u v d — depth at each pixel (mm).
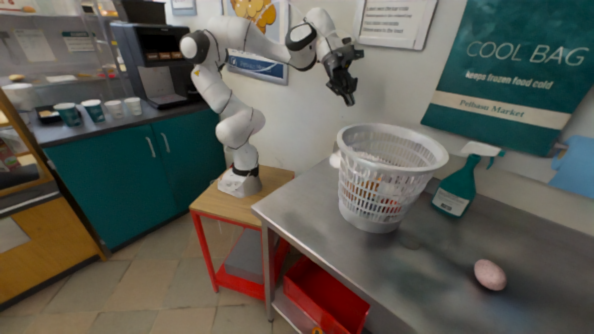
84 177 1239
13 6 2014
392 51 775
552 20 505
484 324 484
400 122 849
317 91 1065
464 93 660
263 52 856
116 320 1233
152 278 1442
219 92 881
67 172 1175
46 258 1271
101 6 2581
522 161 660
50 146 1098
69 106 1165
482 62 608
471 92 648
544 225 677
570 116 544
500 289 525
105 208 1379
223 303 1329
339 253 623
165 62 1420
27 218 1146
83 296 1333
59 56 2480
